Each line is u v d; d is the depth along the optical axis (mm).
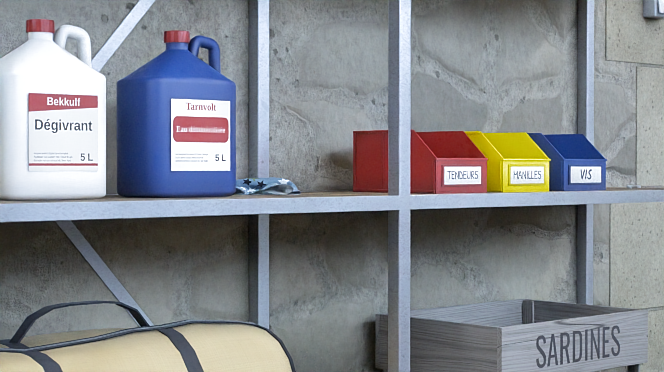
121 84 2371
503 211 3359
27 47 2193
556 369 2866
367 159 2836
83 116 2205
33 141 2144
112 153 2589
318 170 2944
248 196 2464
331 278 2973
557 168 2985
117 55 2594
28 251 2469
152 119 2317
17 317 2456
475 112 3285
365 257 3042
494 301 3340
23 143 2136
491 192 2836
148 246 2647
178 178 2336
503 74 3353
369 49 3043
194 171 2358
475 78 3284
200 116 2365
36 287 2481
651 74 3772
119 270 2602
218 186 2394
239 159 2797
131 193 2353
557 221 3503
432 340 2880
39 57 2175
